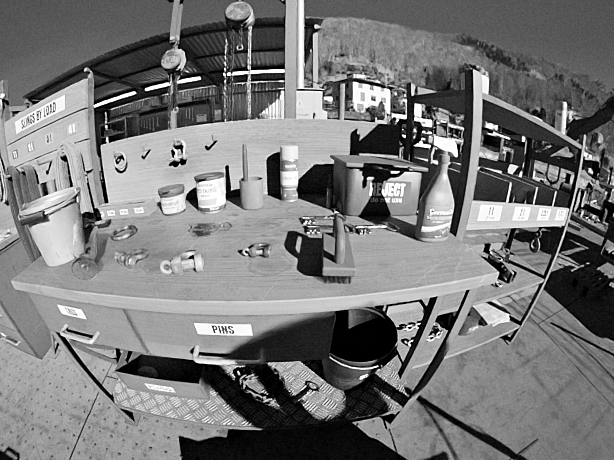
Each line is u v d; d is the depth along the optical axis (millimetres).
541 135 690
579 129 3078
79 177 705
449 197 535
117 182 864
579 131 3098
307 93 2073
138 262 480
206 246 561
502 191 665
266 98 4828
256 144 881
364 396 799
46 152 679
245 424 683
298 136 883
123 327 412
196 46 2496
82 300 363
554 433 433
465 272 443
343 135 894
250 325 423
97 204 860
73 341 1026
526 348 992
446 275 439
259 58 3366
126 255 444
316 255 527
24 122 574
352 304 407
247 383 864
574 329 949
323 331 445
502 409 695
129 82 3047
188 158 872
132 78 3010
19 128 575
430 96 697
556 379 689
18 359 700
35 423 441
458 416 754
